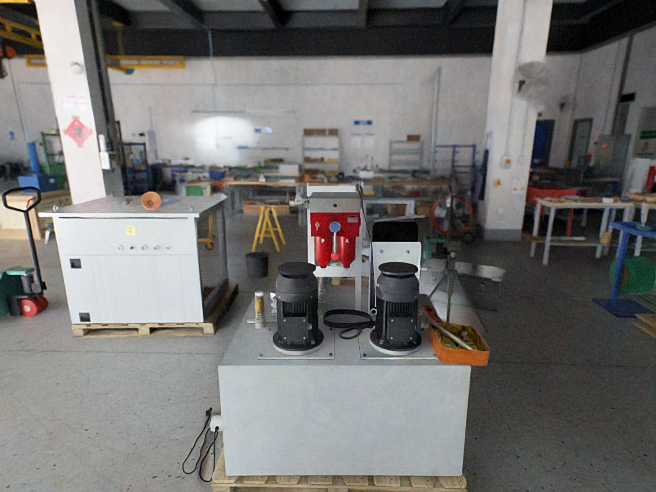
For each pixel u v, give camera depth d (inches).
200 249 247.92
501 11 247.92
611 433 94.54
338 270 89.37
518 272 205.21
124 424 97.11
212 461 85.83
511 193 260.63
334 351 74.44
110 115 280.49
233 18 469.46
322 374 70.90
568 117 484.00
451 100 485.43
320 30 473.39
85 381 114.26
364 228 235.60
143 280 134.64
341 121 497.90
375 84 485.13
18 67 502.08
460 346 76.80
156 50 488.43
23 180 284.57
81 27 252.05
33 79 504.69
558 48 466.07
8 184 301.17
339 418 73.17
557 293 177.74
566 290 181.25
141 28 473.63
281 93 493.22
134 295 136.00
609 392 109.43
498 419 98.48
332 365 70.58
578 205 208.17
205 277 170.14
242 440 74.39
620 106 398.04
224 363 71.33
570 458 87.08
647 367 121.46
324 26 466.54
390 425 73.51
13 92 509.96
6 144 527.01
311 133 488.01
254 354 74.22
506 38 238.52
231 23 470.89
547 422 97.70
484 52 470.64
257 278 196.43
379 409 72.67
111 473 83.29
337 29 470.72
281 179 329.37
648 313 156.32
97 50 265.61
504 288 183.40
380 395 71.94
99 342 135.70
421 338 76.70
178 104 502.91
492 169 257.71
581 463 85.84
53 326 147.50
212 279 172.07
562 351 129.79
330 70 483.75
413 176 348.78
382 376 70.96
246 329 83.90
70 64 249.04
